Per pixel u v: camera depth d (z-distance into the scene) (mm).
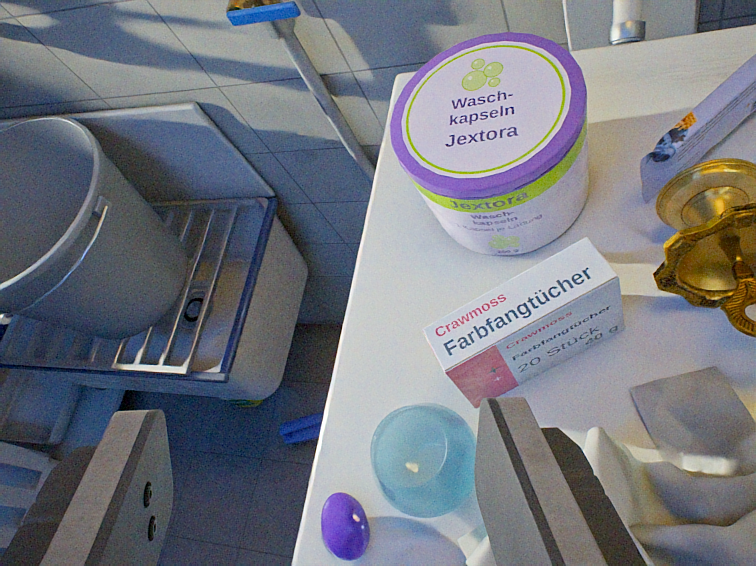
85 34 867
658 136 531
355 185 1080
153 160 1101
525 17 711
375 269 568
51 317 964
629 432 441
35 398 1768
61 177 1079
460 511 455
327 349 1718
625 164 530
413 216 579
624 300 481
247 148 1038
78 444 1657
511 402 111
